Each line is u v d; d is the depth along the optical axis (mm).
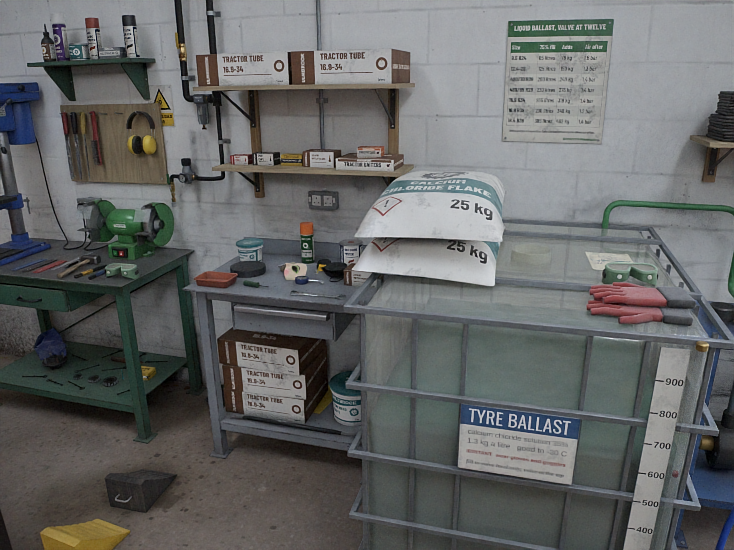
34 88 3075
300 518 2409
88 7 2906
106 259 3025
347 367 3152
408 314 1576
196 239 3163
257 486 2605
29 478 2650
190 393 3380
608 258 2027
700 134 2329
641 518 1572
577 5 2307
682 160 2379
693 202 2417
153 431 3022
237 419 2778
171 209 3147
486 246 1839
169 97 2936
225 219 3073
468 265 1759
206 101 2826
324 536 2310
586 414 1526
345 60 2268
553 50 2382
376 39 2569
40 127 3220
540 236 2290
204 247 3164
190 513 2438
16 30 3067
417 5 2477
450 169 2662
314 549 2245
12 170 3065
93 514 2428
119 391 3024
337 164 2528
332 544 2269
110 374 3203
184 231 3168
